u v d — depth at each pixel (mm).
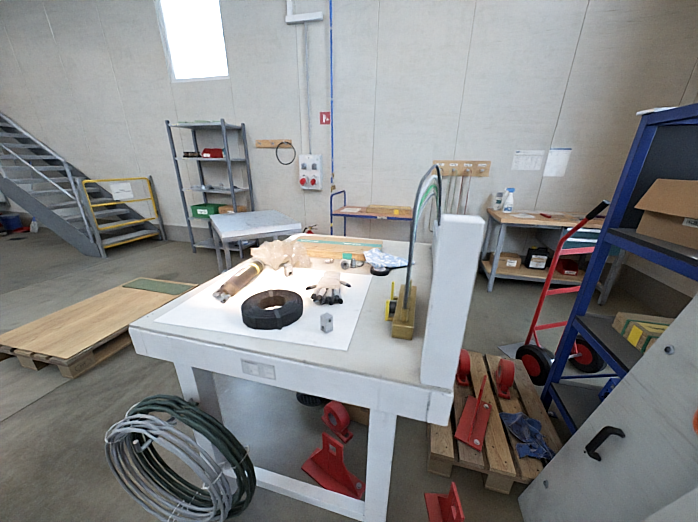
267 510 1120
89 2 3720
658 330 1070
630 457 776
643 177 1080
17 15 4077
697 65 2463
